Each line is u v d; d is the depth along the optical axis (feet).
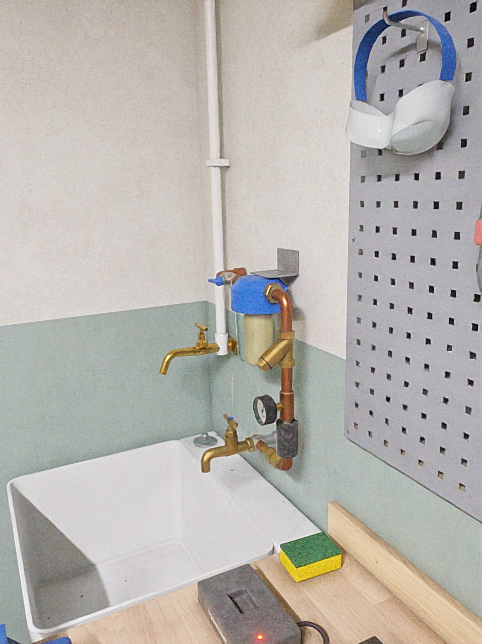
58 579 4.724
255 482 4.293
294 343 3.705
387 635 2.719
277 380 3.992
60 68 4.103
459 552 2.585
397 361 2.696
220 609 2.737
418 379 2.580
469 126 2.143
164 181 4.640
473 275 2.219
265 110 3.650
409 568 2.859
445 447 2.481
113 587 4.615
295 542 3.262
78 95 4.197
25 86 4.022
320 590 3.035
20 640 4.895
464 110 2.238
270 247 3.830
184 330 5.007
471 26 2.077
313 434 3.637
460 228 2.247
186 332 5.020
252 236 4.051
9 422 4.462
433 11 2.227
